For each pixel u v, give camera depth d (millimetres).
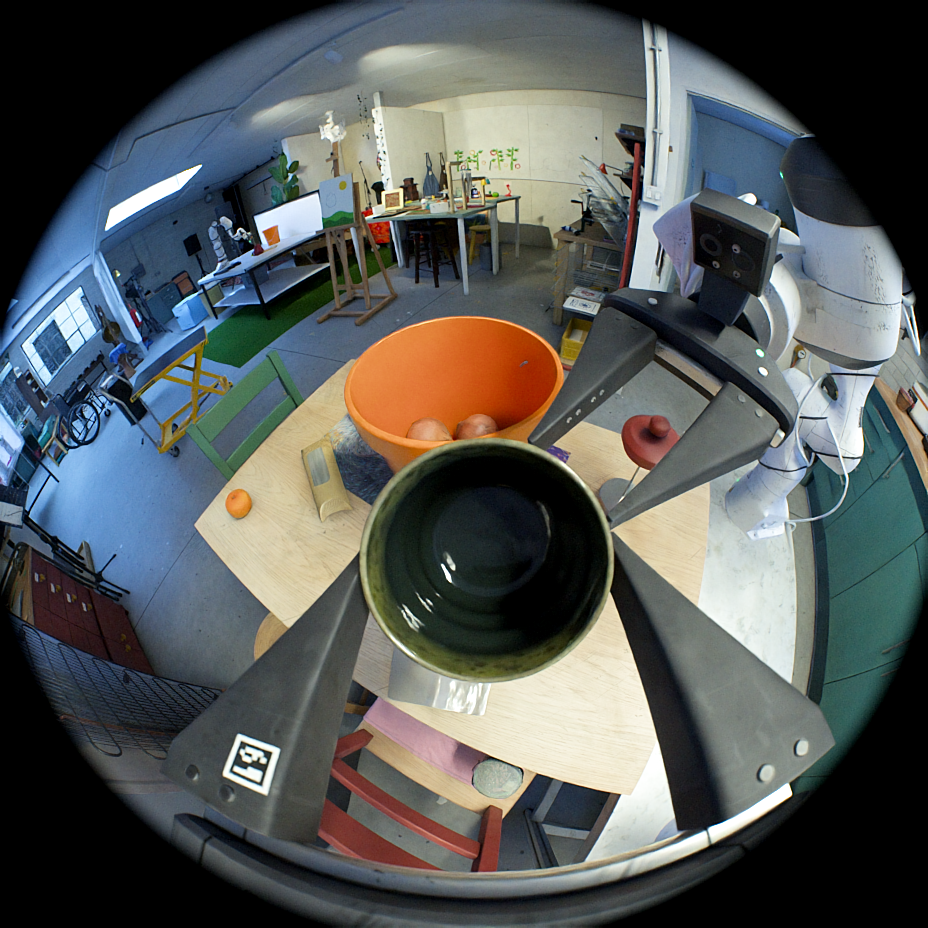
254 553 535
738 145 1368
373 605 97
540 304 2643
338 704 69
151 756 166
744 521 577
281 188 4582
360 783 341
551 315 2497
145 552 1321
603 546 94
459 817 636
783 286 112
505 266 3384
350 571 103
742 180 1709
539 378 424
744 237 77
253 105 1125
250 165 3487
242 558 528
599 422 1693
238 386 775
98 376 3663
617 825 260
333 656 74
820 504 1023
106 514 1523
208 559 1308
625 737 308
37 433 2322
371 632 445
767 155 1200
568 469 96
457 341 477
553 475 104
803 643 756
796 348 1311
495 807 414
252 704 53
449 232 3340
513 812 637
